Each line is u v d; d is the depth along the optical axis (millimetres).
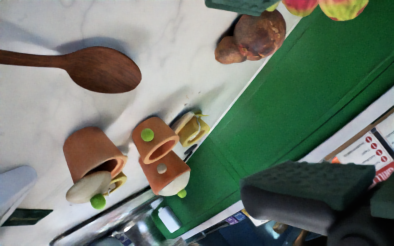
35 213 269
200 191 666
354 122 323
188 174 374
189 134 343
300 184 53
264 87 428
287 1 127
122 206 545
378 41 272
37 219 288
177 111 334
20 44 104
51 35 114
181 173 356
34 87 133
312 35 337
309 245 4970
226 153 548
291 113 406
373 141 409
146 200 585
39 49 115
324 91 352
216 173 594
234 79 382
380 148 402
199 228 720
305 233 5758
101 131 219
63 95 159
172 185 351
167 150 312
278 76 401
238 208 564
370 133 410
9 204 160
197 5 178
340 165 62
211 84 335
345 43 306
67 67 130
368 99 307
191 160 649
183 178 361
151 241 596
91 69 154
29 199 237
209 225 675
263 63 411
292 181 57
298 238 5824
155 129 276
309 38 342
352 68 310
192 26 198
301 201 50
